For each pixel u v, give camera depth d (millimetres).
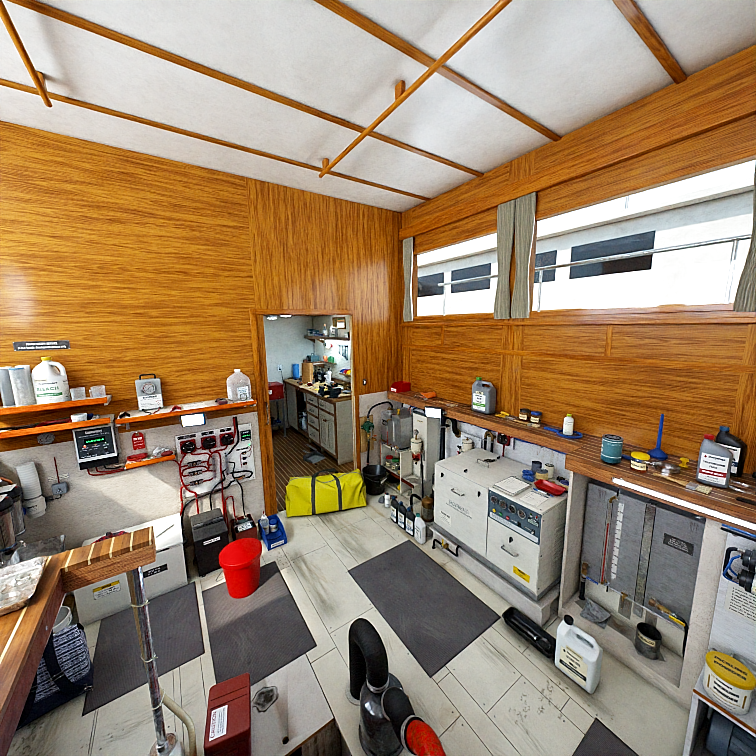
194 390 2601
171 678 1699
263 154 2256
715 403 1658
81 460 2191
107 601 2057
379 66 1522
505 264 2521
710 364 1653
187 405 2503
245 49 1417
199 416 2550
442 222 2993
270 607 2114
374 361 3562
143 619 1228
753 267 1481
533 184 2262
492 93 1714
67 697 1593
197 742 1436
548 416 2396
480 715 1517
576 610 1970
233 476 2834
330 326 5287
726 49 1461
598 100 1782
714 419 1667
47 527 2201
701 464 1497
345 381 5014
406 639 1884
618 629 1844
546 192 2243
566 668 1667
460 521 2386
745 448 1530
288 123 1939
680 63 1536
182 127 1961
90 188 2116
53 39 1354
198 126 1954
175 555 2247
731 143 1524
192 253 2479
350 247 3227
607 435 1762
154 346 2415
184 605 2141
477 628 1945
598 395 2104
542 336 2371
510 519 2020
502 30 1346
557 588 2037
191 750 1306
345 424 4236
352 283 3289
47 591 943
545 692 1606
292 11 1250
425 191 2965
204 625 1998
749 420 1567
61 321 2115
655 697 1578
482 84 1648
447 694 1605
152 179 2289
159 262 2370
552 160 2189
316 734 1473
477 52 1453
